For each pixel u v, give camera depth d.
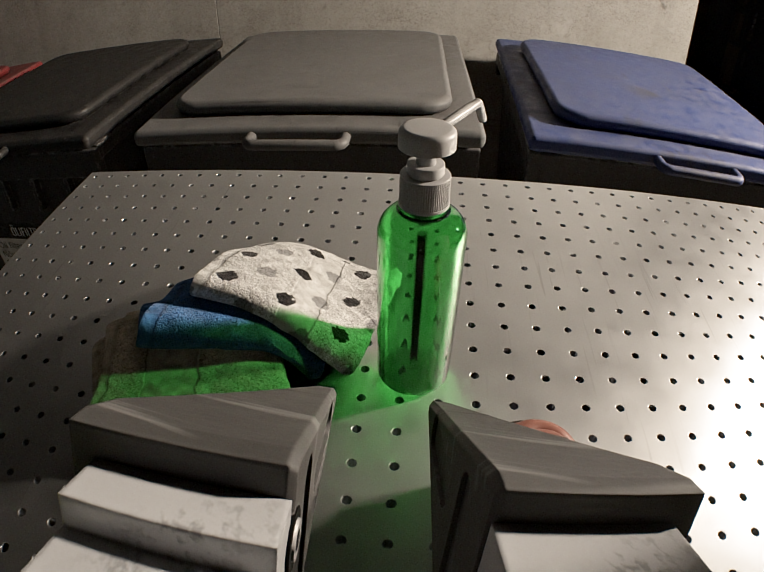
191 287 0.321
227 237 0.483
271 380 0.306
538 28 1.232
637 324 0.389
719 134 0.698
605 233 0.491
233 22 1.288
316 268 0.387
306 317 0.329
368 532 0.264
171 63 1.050
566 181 0.756
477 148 0.739
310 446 0.061
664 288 0.424
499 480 0.051
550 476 0.052
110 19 1.280
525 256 0.459
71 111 0.776
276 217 0.510
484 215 0.512
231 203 0.533
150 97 0.929
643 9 1.149
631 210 0.527
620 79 0.881
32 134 0.770
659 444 0.301
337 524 0.268
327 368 0.365
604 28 1.203
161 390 0.293
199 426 0.055
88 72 0.977
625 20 1.178
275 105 0.746
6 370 0.345
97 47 1.337
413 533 0.264
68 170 0.802
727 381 0.341
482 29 1.253
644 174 0.726
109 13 1.267
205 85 0.816
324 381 0.349
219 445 0.050
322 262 0.399
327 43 1.020
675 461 0.289
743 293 0.418
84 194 0.561
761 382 0.334
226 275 0.330
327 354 0.327
